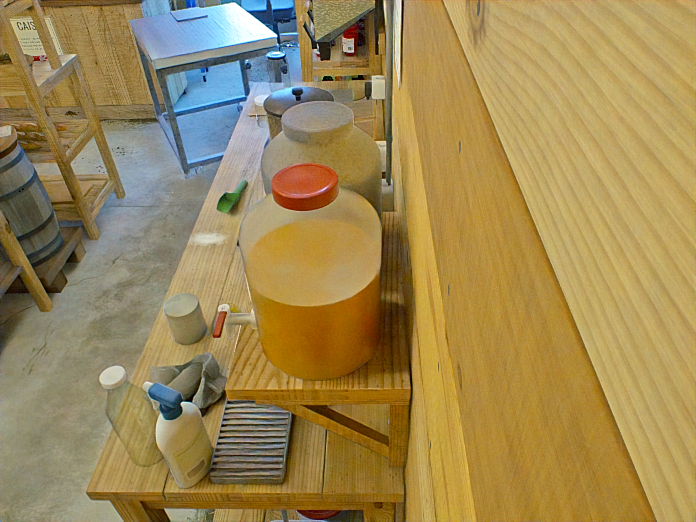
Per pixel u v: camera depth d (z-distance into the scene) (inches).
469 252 12.54
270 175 33.90
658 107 4.23
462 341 13.71
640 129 4.52
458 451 14.63
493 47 9.82
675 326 4.04
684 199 3.90
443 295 17.27
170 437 35.58
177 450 36.41
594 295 5.51
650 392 4.42
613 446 5.13
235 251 60.73
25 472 77.82
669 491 4.16
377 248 27.94
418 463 27.56
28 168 98.14
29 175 98.07
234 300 54.56
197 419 37.19
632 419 4.74
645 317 4.48
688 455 3.90
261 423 42.18
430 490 21.70
